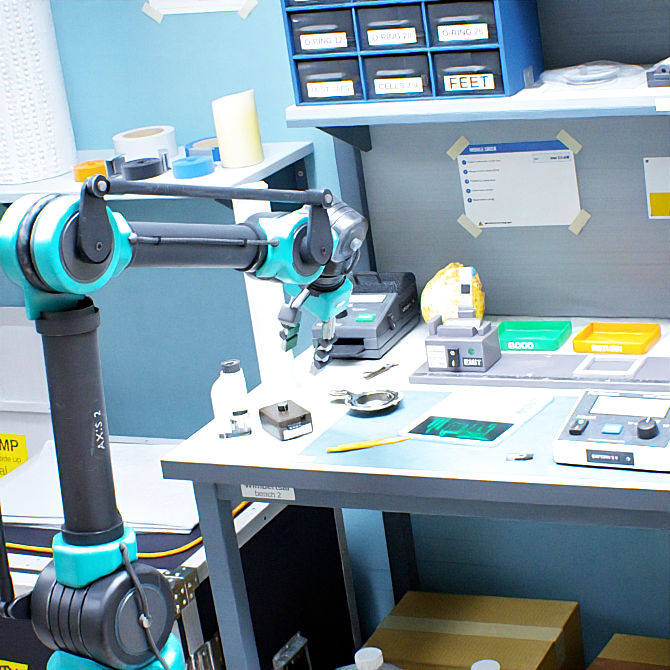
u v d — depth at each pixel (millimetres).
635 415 2370
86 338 1945
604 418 2384
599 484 2300
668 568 3112
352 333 2907
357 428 2621
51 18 3121
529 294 3009
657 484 2272
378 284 3067
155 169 3021
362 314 2927
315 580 3167
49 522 3030
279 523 3042
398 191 3053
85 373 1950
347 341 2944
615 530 3134
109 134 3328
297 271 2216
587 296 2962
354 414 2680
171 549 2879
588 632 3233
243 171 2967
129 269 3415
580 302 2971
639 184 2851
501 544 3252
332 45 2749
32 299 1934
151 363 3470
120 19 3228
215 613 2853
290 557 3080
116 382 3526
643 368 2658
